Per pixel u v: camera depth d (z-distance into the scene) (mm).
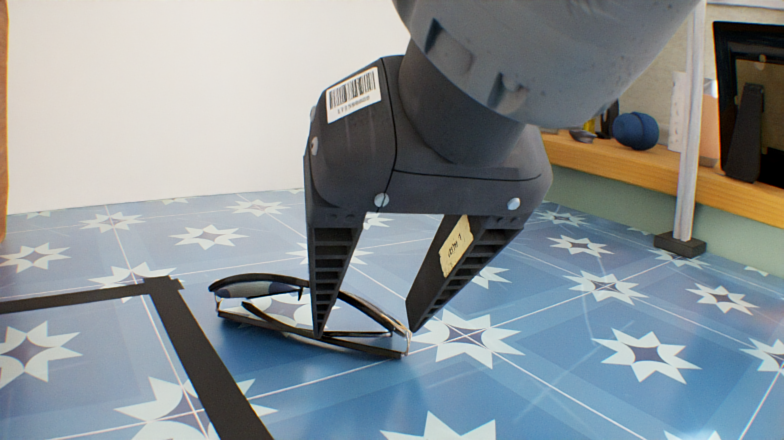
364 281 458
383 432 260
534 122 153
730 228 665
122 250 472
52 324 314
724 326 402
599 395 301
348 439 252
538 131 247
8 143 530
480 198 223
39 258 423
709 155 816
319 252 248
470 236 266
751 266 637
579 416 280
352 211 225
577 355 350
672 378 319
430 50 155
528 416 280
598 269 537
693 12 585
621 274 525
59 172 581
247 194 741
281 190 783
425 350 347
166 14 638
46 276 388
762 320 415
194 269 447
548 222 722
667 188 725
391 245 564
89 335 310
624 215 821
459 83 154
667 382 314
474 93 150
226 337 337
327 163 202
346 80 215
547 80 137
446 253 293
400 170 200
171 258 467
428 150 198
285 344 338
